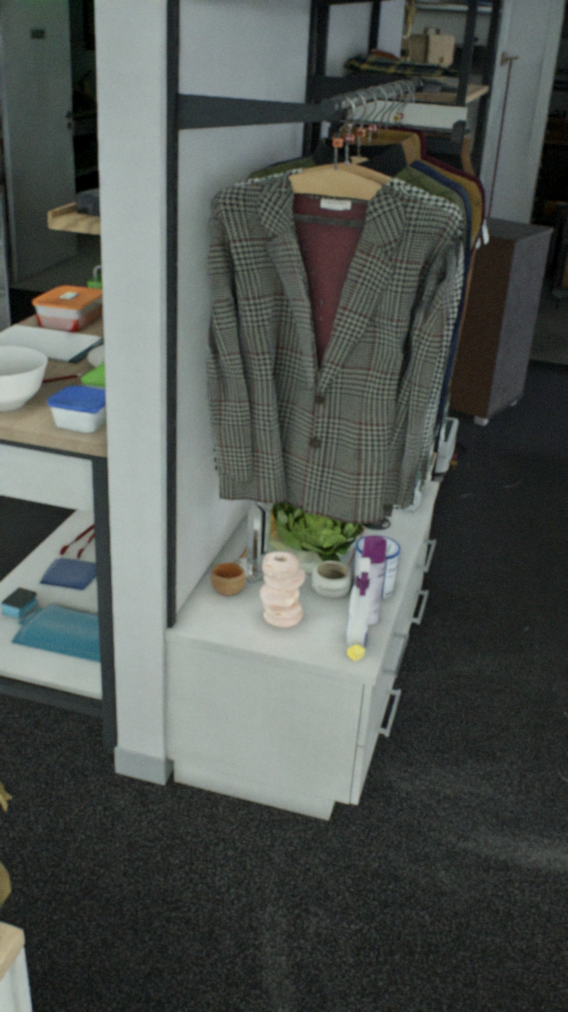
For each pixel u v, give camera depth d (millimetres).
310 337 1834
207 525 2346
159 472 1962
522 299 4469
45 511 3581
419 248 1690
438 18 4902
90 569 2912
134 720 2292
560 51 8825
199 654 2162
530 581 3326
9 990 1019
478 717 2651
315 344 1879
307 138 2564
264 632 2175
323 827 2256
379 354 1815
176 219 1761
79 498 2156
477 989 1890
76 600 2777
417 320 1742
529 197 5161
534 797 2383
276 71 2240
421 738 2560
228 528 2537
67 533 3125
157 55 1598
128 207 1730
